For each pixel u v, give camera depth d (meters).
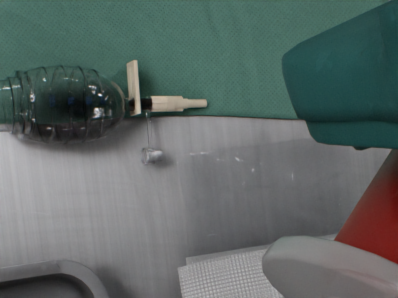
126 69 0.410
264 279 0.412
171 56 0.414
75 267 0.378
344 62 0.080
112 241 0.415
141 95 0.412
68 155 0.408
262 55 0.424
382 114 0.077
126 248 0.417
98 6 0.405
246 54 0.422
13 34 0.398
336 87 0.082
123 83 0.410
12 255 0.405
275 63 0.425
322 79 0.084
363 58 0.078
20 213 0.405
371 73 0.076
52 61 0.402
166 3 0.412
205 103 0.415
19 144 0.403
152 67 0.412
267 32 0.423
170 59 0.414
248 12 0.421
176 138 0.419
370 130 0.081
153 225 0.419
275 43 0.425
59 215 0.409
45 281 0.405
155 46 0.412
